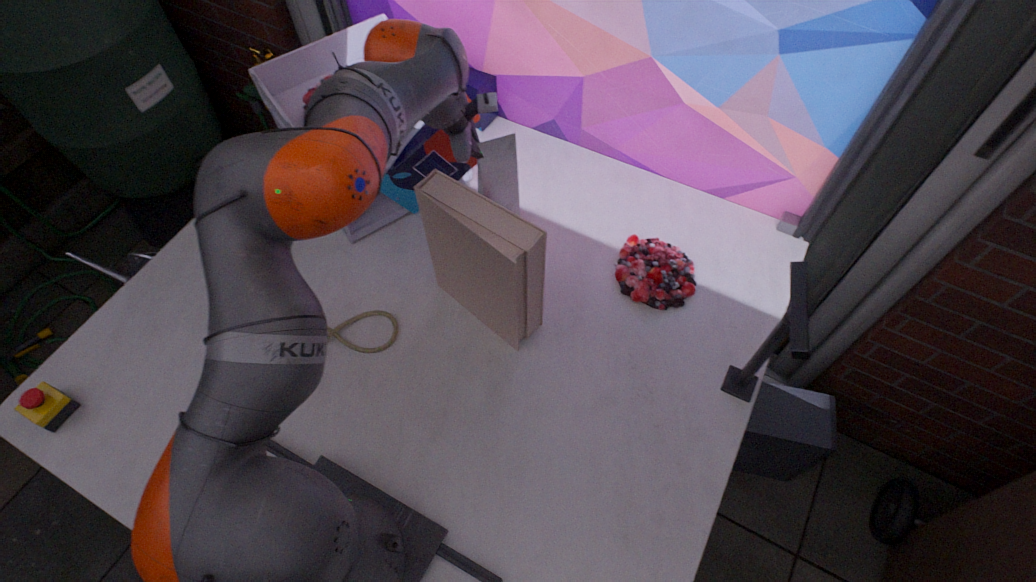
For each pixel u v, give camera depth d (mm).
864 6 982
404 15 1512
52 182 2314
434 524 1043
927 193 1268
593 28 1270
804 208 1365
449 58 936
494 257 1007
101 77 1723
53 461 1140
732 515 1825
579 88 1417
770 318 1282
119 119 1835
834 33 1038
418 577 998
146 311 1317
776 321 1278
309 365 690
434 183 1067
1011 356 1359
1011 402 1469
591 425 1162
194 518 630
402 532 1037
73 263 2376
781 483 1874
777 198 1381
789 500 1846
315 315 699
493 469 1119
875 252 1457
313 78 1434
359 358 1247
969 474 1782
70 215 2404
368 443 1149
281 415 696
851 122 1150
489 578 1004
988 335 1347
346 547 705
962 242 1249
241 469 676
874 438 1891
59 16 1572
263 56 1938
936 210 1288
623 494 1091
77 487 1113
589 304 1308
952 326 1380
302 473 696
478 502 1087
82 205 2431
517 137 1589
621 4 1194
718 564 1753
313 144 674
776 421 1619
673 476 1107
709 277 1341
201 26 2046
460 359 1242
